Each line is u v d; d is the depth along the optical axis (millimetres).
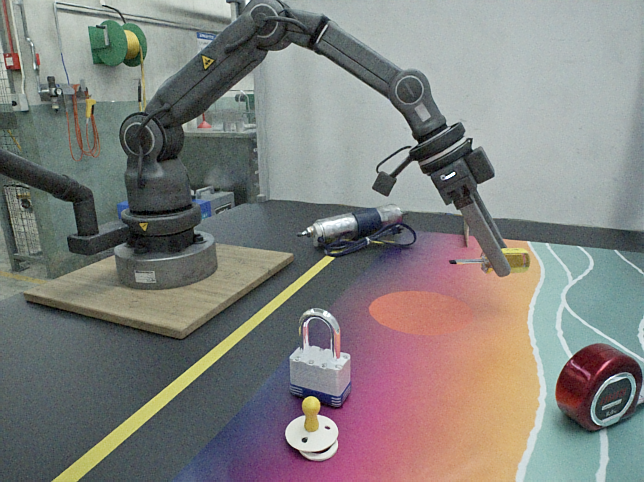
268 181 1232
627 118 879
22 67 2678
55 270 3093
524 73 932
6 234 3205
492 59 944
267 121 1196
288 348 522
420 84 516
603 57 873
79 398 439
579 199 959
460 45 969
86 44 3056
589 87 894
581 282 677
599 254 790
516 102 951
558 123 930
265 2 551
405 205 1114
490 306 609
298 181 1213
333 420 404
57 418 411
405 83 517
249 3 557
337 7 1048
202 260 674
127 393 446
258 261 752
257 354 511
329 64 1090
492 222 582
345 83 1089
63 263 3072
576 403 365
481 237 535
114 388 454
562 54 894
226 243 892
